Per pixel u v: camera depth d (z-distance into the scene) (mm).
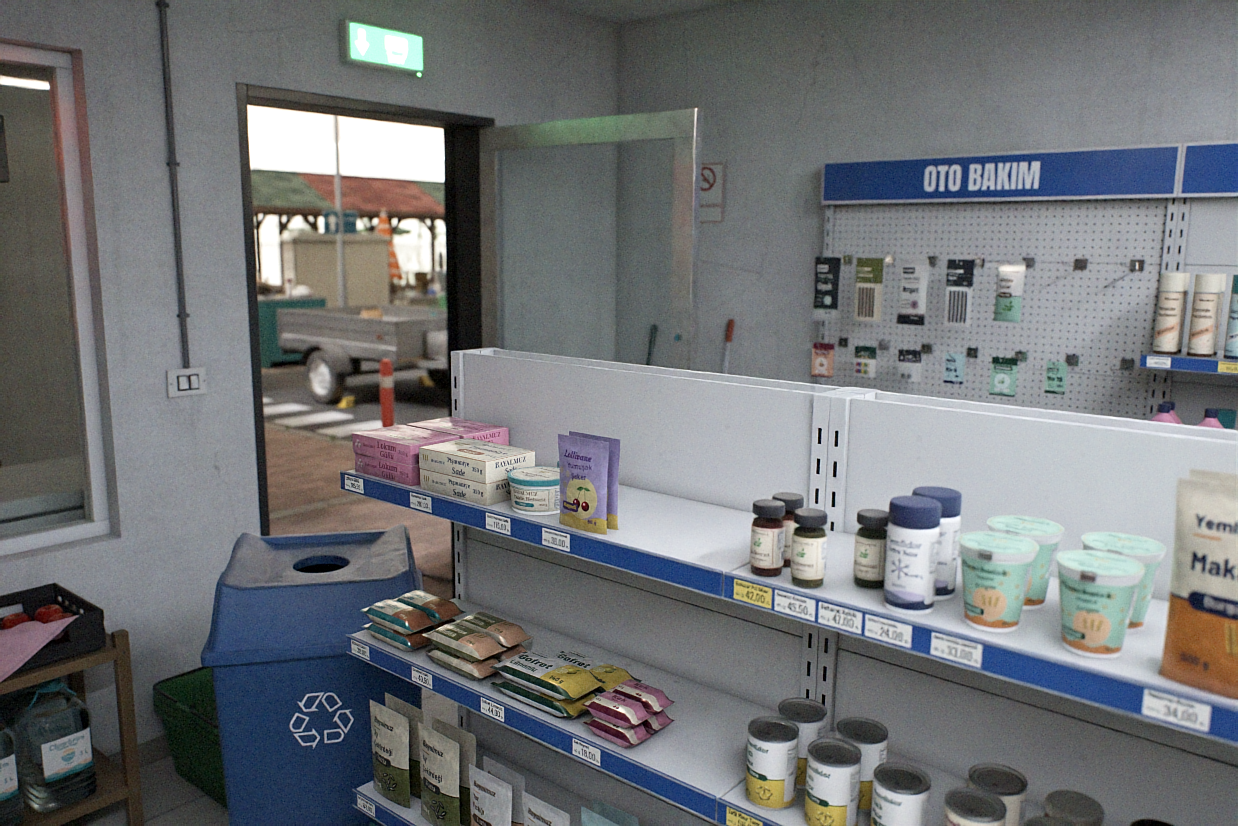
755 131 3970
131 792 2675
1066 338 3253
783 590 1311
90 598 2885
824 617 1274
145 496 2974
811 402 1591
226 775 2298
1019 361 3357
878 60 3602
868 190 3581
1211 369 2714
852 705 1613
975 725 1480
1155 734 1317
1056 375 3126
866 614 1234
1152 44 3032
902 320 3432
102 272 2802
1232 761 1261
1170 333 2789
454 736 1942
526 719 1683
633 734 1572
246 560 2442
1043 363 3310
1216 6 2913
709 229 4173
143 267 2888
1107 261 3143
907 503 1221
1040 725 1416
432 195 22063
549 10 4019
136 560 2976
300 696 2301
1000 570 1148
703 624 1793
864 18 3616
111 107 2768
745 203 4043
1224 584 996
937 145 3501
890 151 3616
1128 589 1076
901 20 3528
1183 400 3054
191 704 3171
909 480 1498
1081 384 3241
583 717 1678
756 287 4059
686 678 1836
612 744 1588
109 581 2921
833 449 1565
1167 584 1284
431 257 21735
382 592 2317
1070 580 1100
